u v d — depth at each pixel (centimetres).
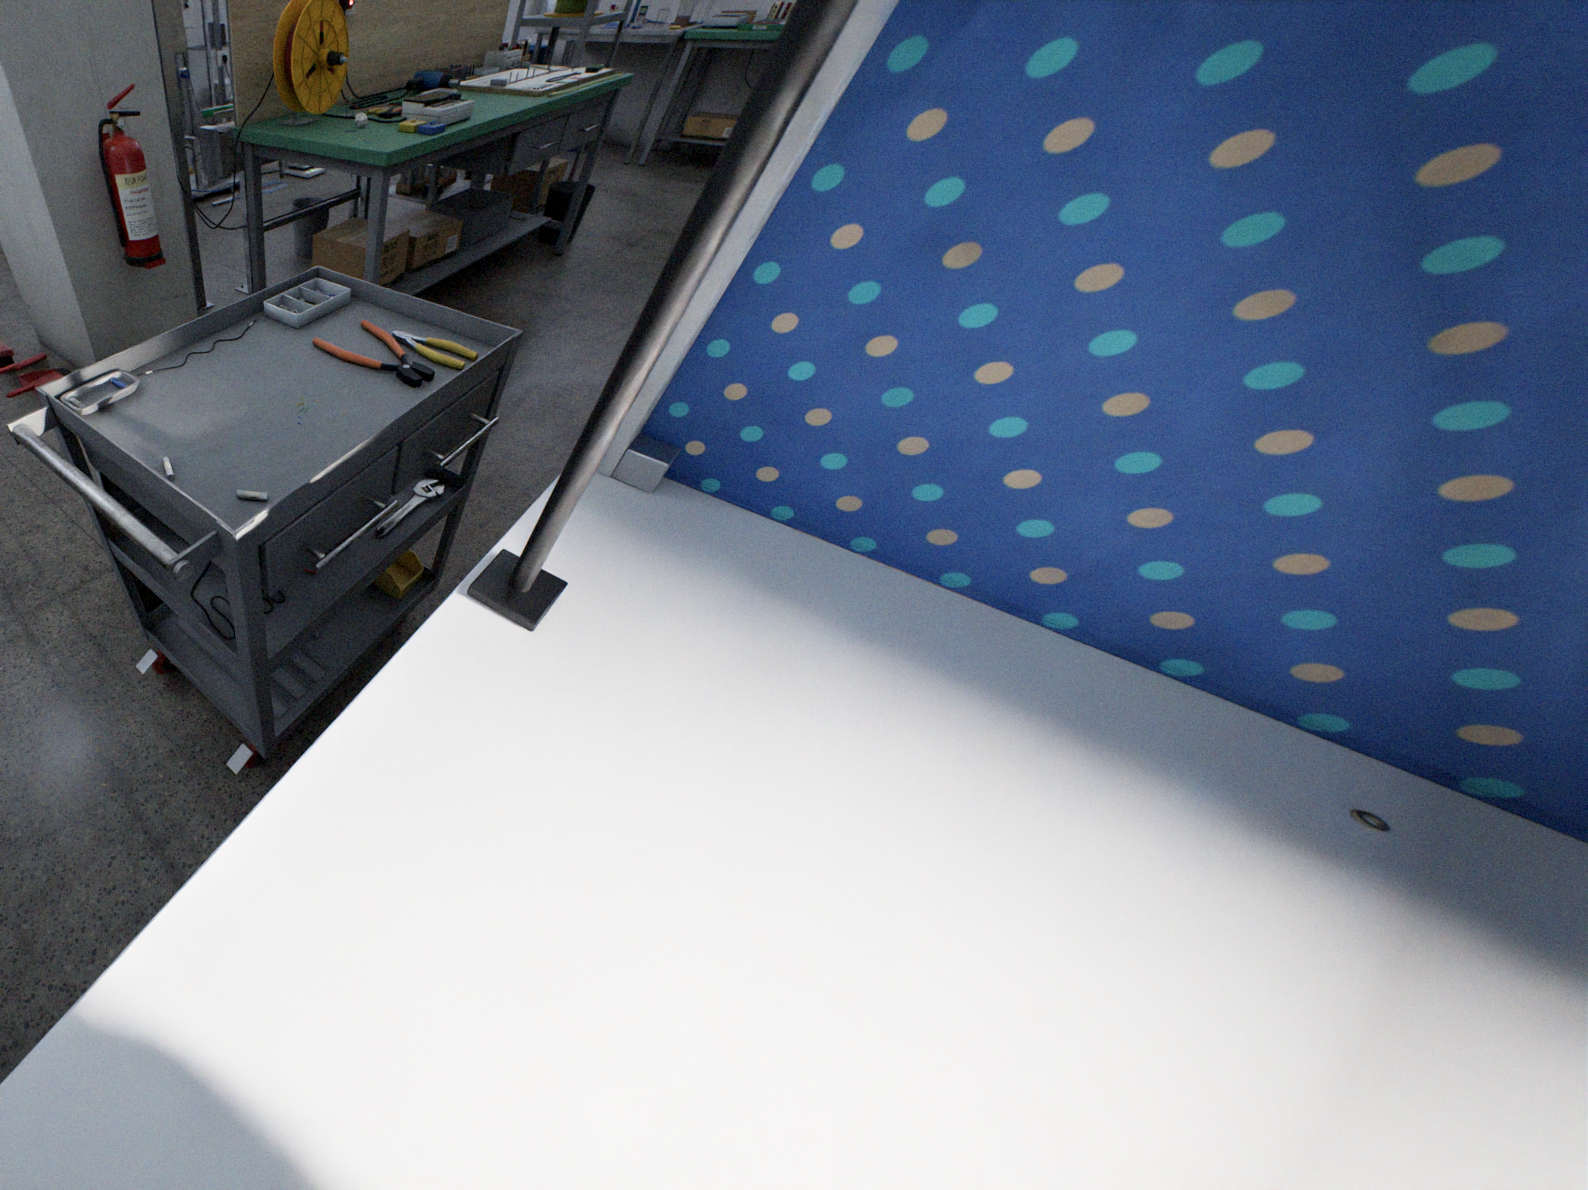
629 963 27.5
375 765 34.8
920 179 32.4
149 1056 25.8
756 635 40.3
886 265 35.3
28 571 158.7
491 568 44.2
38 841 108.5
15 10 148.1
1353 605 30.4
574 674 38.7
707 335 44.1
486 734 35.9
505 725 36.3
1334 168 24.4
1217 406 29.8
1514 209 22.5
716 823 31.8
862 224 35.0
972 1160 22.7
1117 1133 23.0
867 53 31.2
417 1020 26.3
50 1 152.3
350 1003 26.9
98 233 195.9
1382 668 30.9
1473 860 29.1
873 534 43.9
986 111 29.7
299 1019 26.5
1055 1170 22.4
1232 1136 22.8
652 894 29.5
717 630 40.7
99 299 209.5
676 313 25.2
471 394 80.0
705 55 414.0
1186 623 35.0
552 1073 24.9
